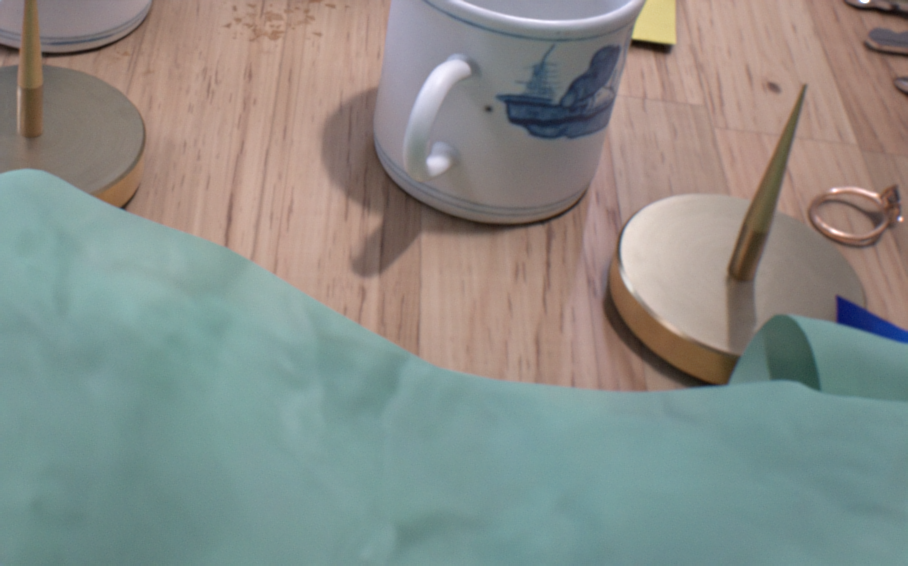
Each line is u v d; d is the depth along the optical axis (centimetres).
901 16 50.4
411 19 38.5
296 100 44.0
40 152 39.2
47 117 40.4
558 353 36.5
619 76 39.2
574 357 36.4
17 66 42.1
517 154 38.6
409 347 36.2
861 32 49.4
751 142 44.0
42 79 38.9
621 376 36.0
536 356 36.3
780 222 39.1
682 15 49.4
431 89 35.9
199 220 39.4
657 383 35.9
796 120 34.8
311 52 46.0
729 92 46.0
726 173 42.7
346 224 39.7
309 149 42.2
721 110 45.2
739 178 42.6
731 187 42.2
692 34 48.5
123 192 39.0
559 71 37.3
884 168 43.5
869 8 50.6
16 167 38.6
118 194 38.8
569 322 37.3
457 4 36.8
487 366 35.9
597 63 37.7
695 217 39.0
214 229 39.1
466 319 37.2
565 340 36.8
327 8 48.1
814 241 38.6
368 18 47.8
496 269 38.7
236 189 40.5
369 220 39.9
